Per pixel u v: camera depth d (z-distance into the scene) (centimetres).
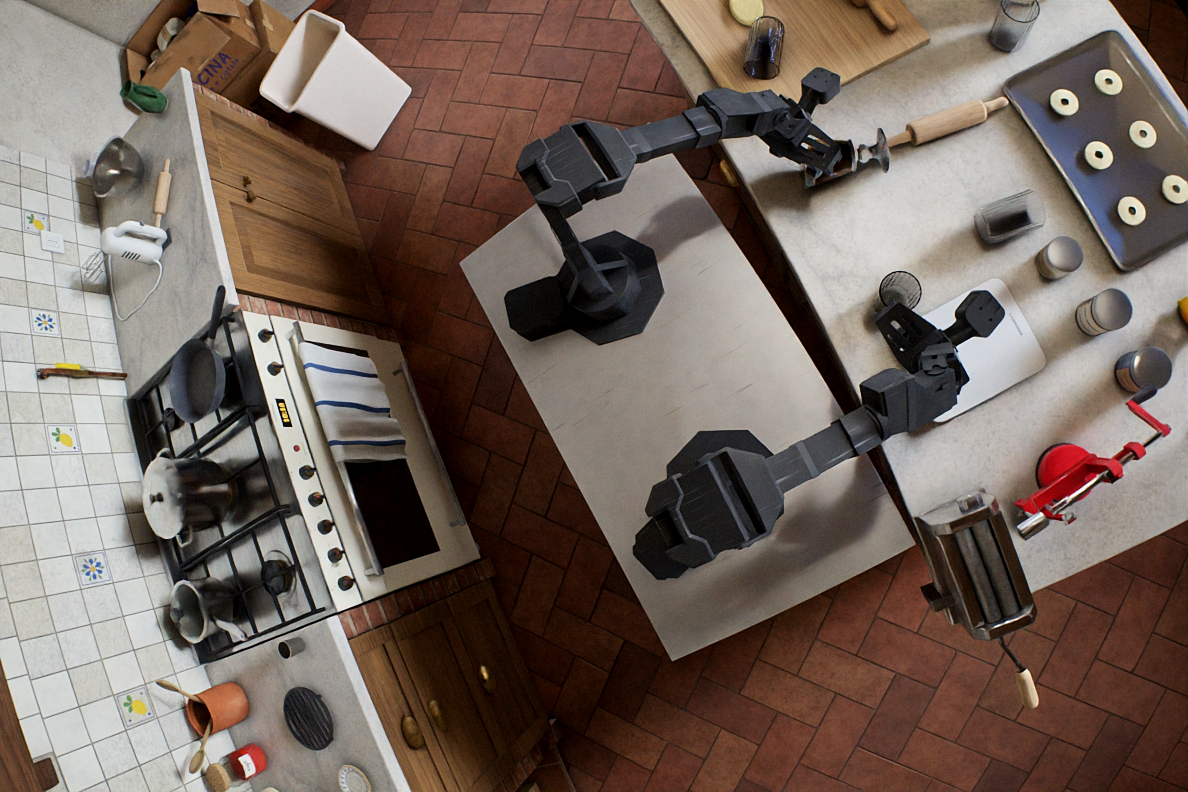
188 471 143.4
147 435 170.1
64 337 159.3
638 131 68.5
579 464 112.4
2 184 151.2
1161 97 69.6
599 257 101.5
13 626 117.4
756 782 186.4
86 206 181.1
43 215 163.4
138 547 158.4
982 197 84.6
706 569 103.5
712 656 192.5
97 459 156.7
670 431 105.6
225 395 159.2
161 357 166.0
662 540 101.0
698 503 60.0
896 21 83.7
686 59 103.3
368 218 244.9
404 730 146.3
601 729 208.1
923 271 89.2
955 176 86.2
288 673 146.2
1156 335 74.0
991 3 80.9
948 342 64.0
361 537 164.3
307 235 202.3
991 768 156.3
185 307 160.9
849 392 165.9
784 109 71.4
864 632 173.5
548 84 211.7
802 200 96.5
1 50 160.4
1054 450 79.5
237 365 151.8
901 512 149.8
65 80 186.4
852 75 90.3
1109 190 75.7
